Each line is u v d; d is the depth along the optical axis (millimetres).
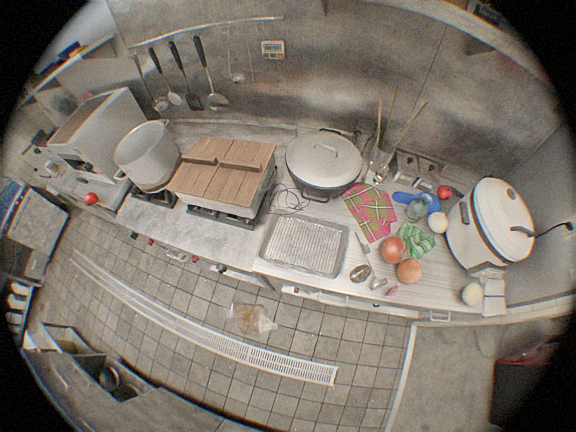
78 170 788
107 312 1232
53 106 827
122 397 795
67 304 1223
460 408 810
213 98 672
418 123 592
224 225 720
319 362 1116
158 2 344
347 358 1116
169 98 695
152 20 404
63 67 374
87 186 808
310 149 637
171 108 817
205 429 675
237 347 1171
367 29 378
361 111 640
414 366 1038
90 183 816
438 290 542
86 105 645
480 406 768
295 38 458
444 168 656
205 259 718
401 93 521
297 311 1273
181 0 350
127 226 734
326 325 1223
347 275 586
